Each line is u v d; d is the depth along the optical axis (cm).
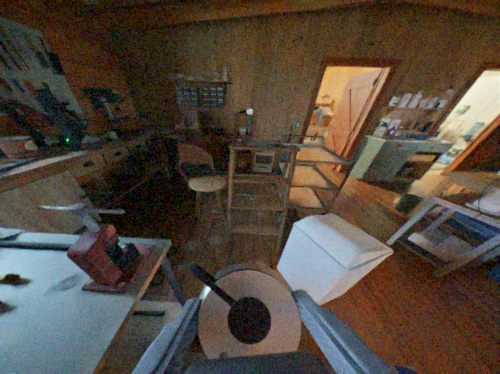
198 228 156.3
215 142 210.5
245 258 133.6
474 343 88.5
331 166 346.2
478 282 120.9
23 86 133.1
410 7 188.2
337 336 7.9
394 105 239.2
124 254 46.2
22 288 38.1
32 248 48.5
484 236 137.9
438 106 238.7
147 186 244.2
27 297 36.4
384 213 199.2
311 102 251.4
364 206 212.3
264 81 238.6
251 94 249.6
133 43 218.4
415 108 236.2
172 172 297.7
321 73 228.5
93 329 31.7
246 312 11.2
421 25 196.7
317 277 85.4
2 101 122.3
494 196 101.2
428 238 131.3
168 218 177.2
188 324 9.9
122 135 202.6
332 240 76.4
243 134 259.3
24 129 126.7
